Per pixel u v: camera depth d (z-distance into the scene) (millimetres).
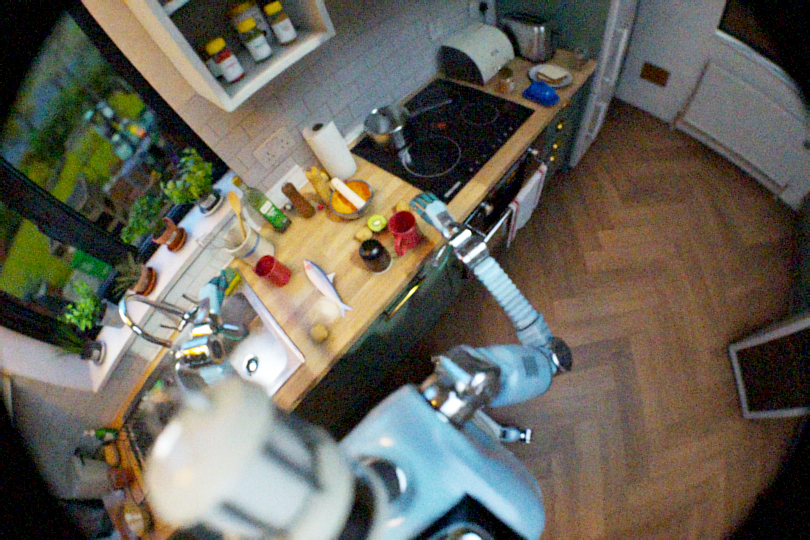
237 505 141
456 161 994
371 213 982
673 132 1880
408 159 1046
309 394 912
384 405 448
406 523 331
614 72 1160
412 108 1176
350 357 987
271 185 1011
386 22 919
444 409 432
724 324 1240
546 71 1093
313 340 833
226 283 651
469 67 1113
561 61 1160
